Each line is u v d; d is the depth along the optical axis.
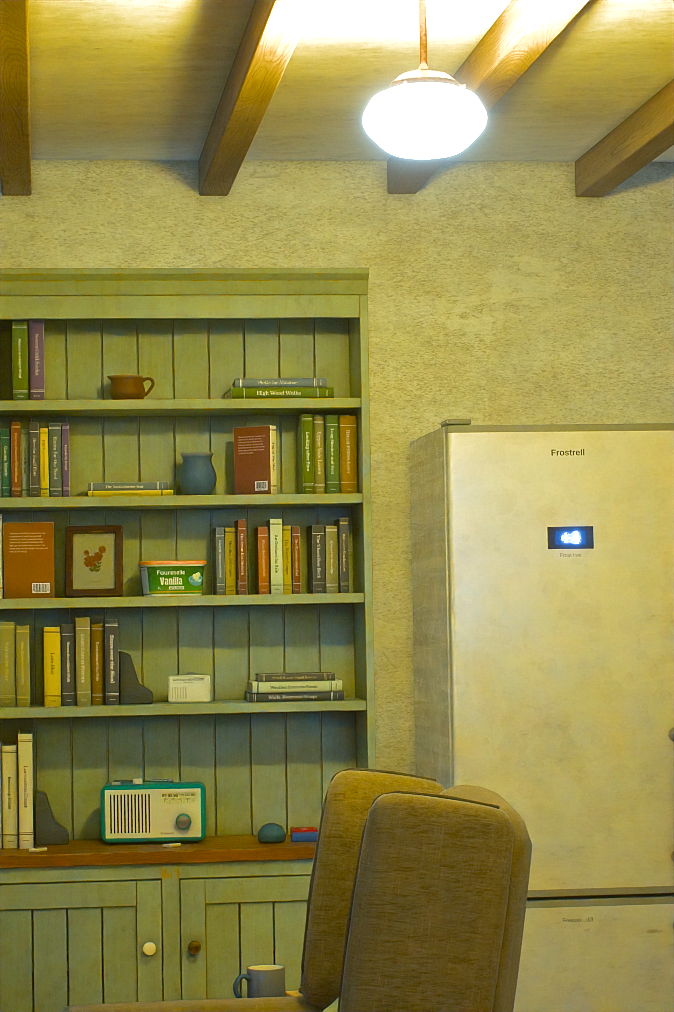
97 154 6.767
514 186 6.984
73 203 6.839
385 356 6.921
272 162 6.907
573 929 6.234
